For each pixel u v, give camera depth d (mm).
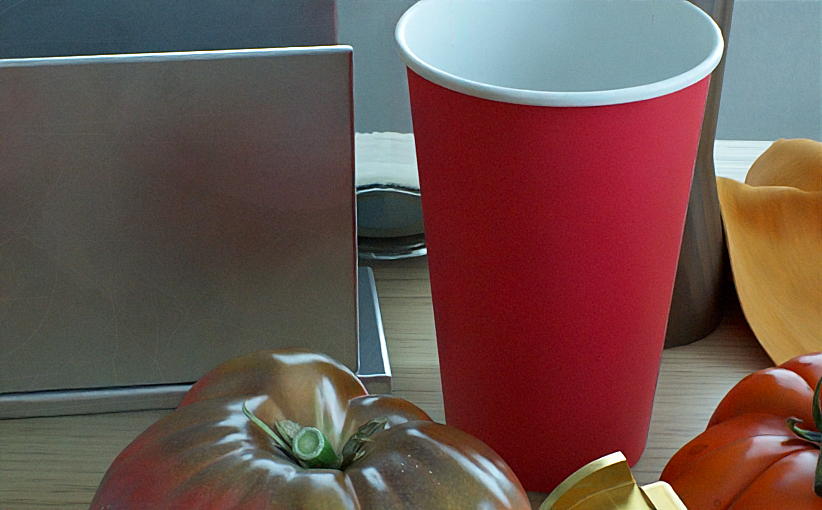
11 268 628
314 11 670
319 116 615
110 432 644
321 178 624
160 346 646
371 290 706
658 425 646
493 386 597
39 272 629
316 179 624
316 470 511
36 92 602
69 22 663
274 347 650
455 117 556
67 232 624
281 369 542
